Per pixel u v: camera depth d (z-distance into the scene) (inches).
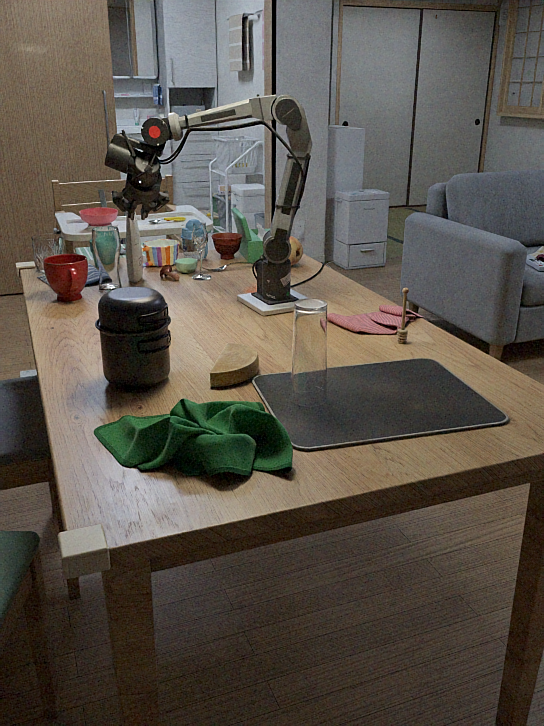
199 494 33.64
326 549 73.40
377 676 57.72
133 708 35.45
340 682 57.15
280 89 166.75
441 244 126.63
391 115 255.51
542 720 53.72
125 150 56.10
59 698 54.19
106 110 151.17
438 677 57.62
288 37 163.04
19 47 142.57
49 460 60.10
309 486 34.31
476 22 253.19
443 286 127.84
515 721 48.90
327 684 56.95
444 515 79.15
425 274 132.91
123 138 55.85
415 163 264.91
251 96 209.22
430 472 35.54
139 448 36.43
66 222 91.94
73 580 65.47
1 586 42.95
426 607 65.31
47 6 141.75
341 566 70.83
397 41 246.20
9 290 159.16
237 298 63.16
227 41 222.91
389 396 43.71
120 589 32.39
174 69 231.19
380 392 44.27
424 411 41.73
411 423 40.27
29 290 66.28
